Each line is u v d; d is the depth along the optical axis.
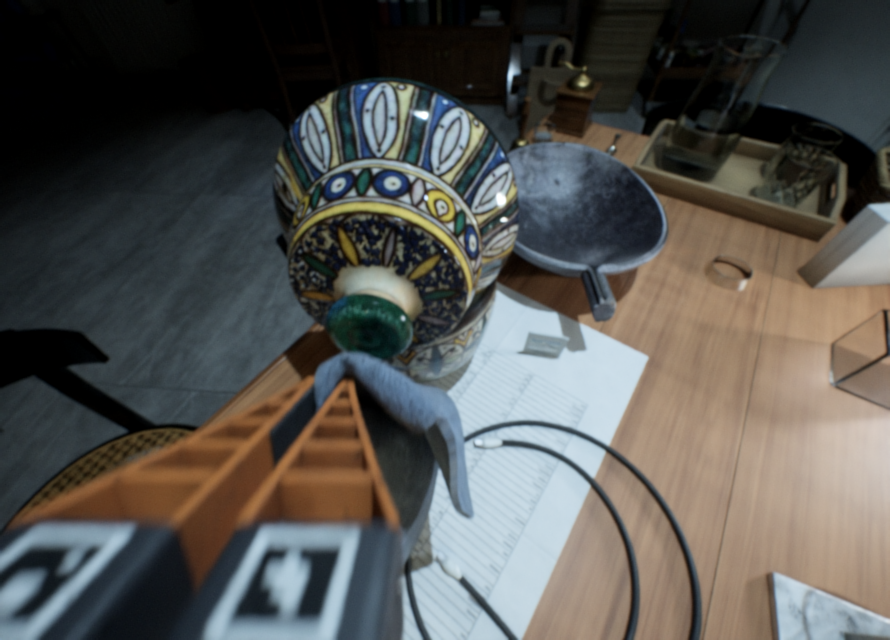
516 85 2.389
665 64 2.273
